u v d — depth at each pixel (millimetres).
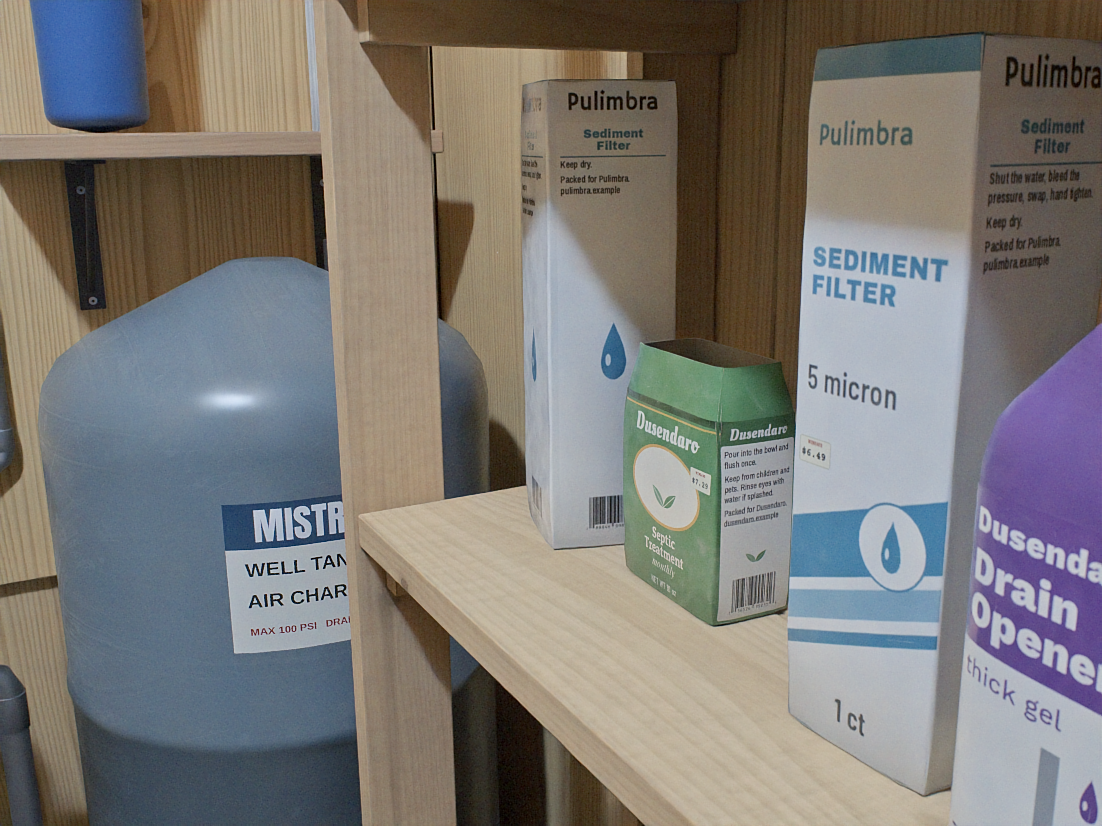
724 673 486
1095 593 261
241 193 1133
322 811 886
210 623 836
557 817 1161
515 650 510
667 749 426
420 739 756
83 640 895
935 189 351
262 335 856
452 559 621
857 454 394
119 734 884
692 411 523
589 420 617
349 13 632
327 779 882
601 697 466
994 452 291
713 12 726
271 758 865
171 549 824
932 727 384
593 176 586
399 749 749
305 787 877
